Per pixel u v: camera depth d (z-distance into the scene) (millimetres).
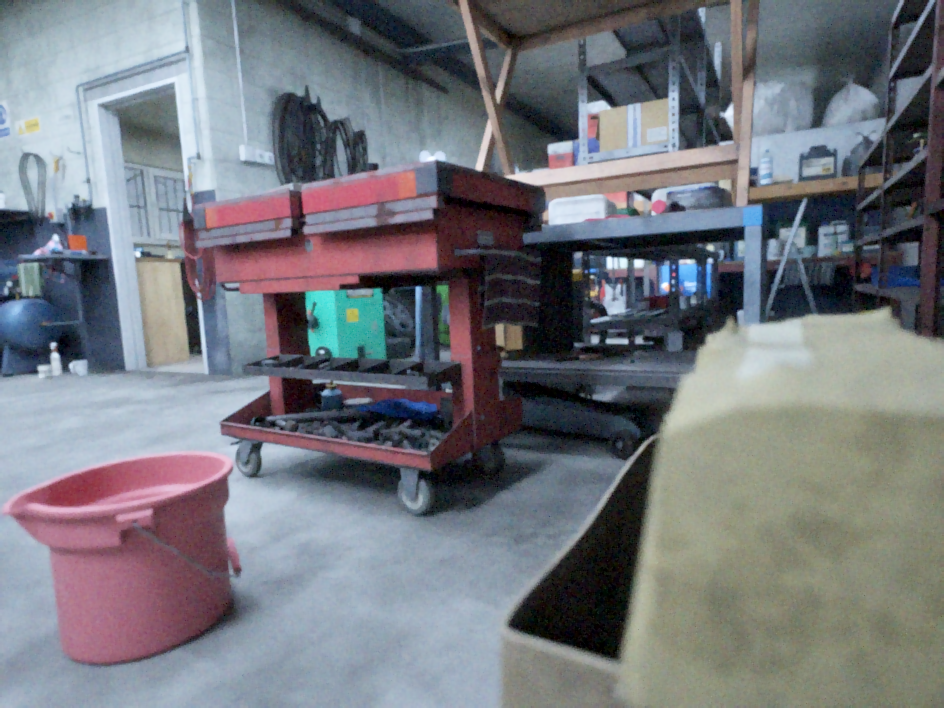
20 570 1258
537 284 1595
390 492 1620
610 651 862
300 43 4732
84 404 3260
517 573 1137
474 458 1739
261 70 4383
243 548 1307
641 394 2843
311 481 1746
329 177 4878
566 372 1842
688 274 4477
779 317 5696
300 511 1511
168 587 930
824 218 5433
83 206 4617
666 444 397
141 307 4934
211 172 4035
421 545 1278
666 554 390
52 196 4912
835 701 340
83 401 3360
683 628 380
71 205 4630
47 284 5106
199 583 971
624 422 1870
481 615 998
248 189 4284
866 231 4938
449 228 1348
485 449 1705
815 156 4959
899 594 331
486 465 1724
